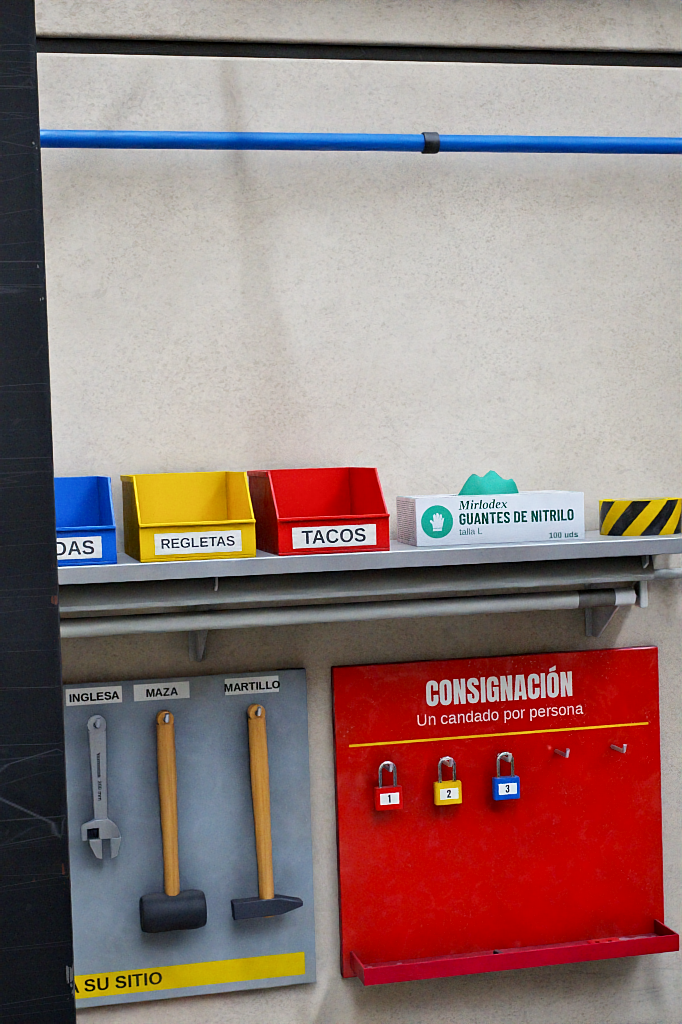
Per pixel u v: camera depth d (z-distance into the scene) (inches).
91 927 89.56
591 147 92.68
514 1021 96.28
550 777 95.43
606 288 95.76
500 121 93.85
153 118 89.27
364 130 92.02
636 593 90.06
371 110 92.07
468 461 94.23
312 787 92.86
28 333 21.90
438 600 87.03
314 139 88.91
